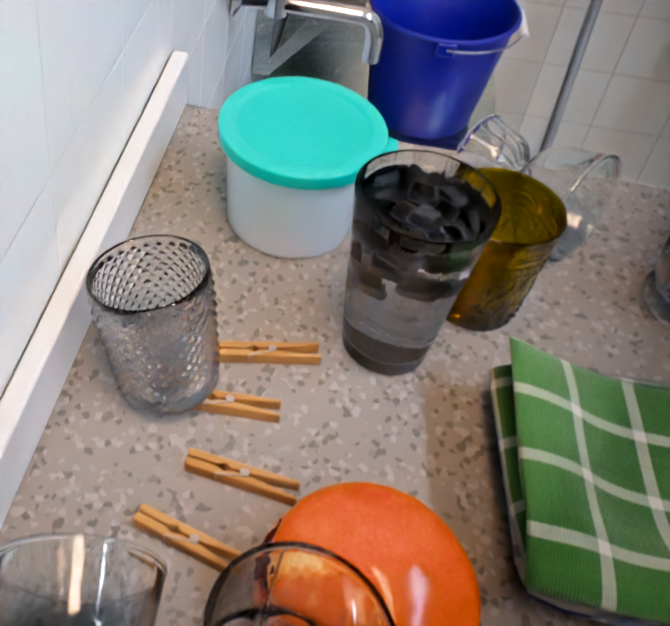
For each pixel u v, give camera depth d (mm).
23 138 479
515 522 489
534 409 511
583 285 666
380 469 547
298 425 572
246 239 705
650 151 2042
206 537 503
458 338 627
